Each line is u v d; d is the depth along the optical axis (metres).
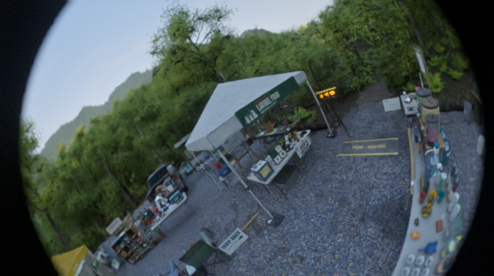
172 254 3.022
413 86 2.414
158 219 3.845
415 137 1.252
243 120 2.315
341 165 2.796
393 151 1.976
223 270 2.024
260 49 24.877
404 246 0.474
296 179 3.380
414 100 1.509
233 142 5.298
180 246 3.245
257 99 2.500
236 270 1.927
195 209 4.891
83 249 1.426
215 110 2.604
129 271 2.631
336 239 1.571
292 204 2.762
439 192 0.434
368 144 2.662
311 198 2.588
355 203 1.851
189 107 15.878
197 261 1.786
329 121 4.422
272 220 2.578
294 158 4.239
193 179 8.549
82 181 12.918
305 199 2.665
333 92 3.054
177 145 8.853
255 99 2.477
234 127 2.243
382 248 0.961
